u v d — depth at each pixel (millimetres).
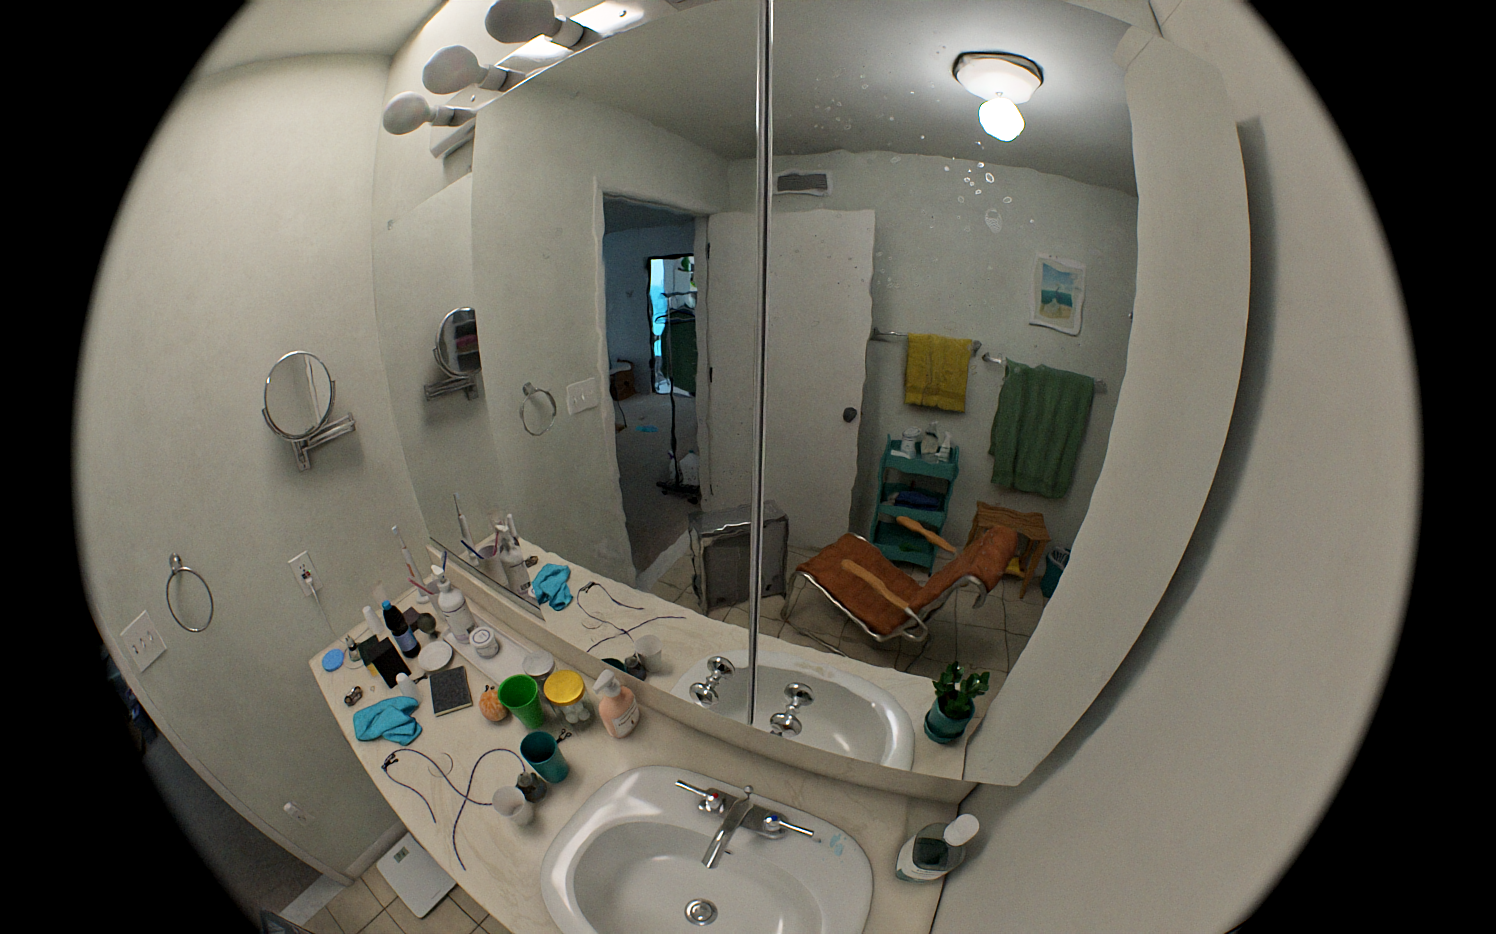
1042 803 282
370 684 642
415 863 663
